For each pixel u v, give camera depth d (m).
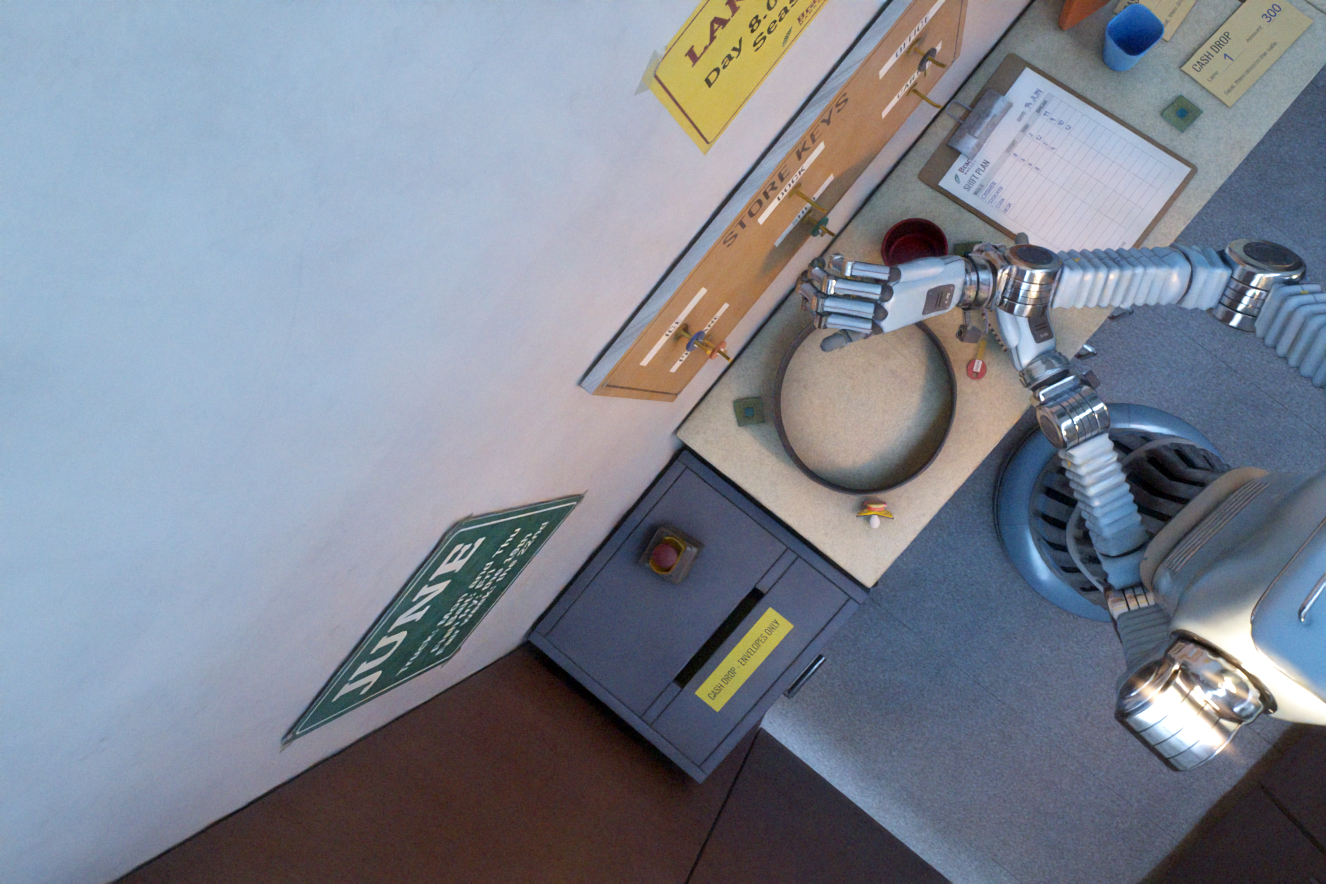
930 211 1.526
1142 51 1.444
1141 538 1.339
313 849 1.090
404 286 0.581
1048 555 1.990
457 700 1.564
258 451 0.576
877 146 1.247
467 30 0.459
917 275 1.133
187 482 0.536
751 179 0.953
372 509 0.787
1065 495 1.902
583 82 0.582
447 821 1.287
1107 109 1.476
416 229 0.547
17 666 0.523
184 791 0.891
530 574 1.489
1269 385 2.263
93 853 0.811
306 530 0.710
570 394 1.006
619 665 1.790
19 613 0.491
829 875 1.902
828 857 1.971
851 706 2.449
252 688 0.849
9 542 0.446
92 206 0.354
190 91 0.354
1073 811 2.353
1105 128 1.473
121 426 0.456
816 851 1.959
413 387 0.689
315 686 0.996
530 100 0.548
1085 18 1.480
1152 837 2.319
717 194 0.935
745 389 1.582
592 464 1.309
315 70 0.398
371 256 0.529
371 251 0.526
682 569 1.711
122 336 0.414
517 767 1.510
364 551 0.839
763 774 2.123
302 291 0.500
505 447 0.955
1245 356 2.272
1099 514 1.326
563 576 1.739
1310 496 1.034
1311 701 0.973
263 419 0.556
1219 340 2.283
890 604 2.429
